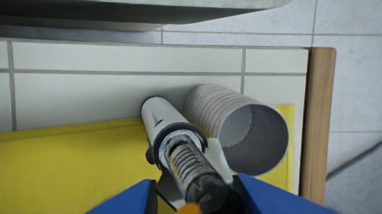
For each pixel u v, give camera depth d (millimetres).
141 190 116
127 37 1120
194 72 258
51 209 254
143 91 254
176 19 415
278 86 272
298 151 283
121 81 250
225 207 112
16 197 248
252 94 269
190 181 109
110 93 250
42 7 322
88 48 243
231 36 1180
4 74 236
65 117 247
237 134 232
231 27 1176
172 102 259
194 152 129
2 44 233
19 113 241
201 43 1166
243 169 192
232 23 1174
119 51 247
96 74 246
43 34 1076
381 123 1329
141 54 249
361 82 1290
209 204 119
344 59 1265
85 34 1097
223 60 261
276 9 1194
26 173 247
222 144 231
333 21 1236
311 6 1214
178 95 259
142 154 260
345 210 1123
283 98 274
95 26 860
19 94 239
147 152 179
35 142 245
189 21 451
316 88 276
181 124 155
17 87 239
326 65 274
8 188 246
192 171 114
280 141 192
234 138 232
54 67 241
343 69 1270
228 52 261
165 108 201
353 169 1267
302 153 286
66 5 287
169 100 258
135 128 256
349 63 1271
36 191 250
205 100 218
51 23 808
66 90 244
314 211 91
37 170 248
